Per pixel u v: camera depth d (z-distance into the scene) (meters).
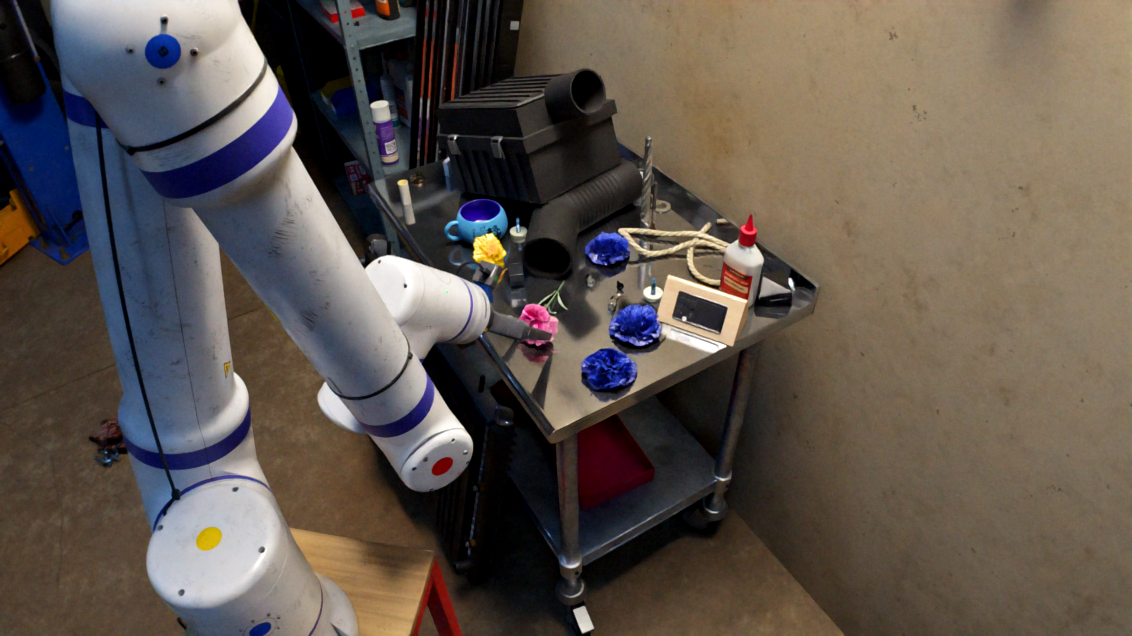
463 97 1.516
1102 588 0.954
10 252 3.051
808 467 1.591
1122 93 0.707
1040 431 0.990
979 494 1.147
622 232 1.424
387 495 2.064
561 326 1.275
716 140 1.454
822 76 1.134
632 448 1.790
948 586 1.290
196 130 0.453
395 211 1.576
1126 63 0.688
